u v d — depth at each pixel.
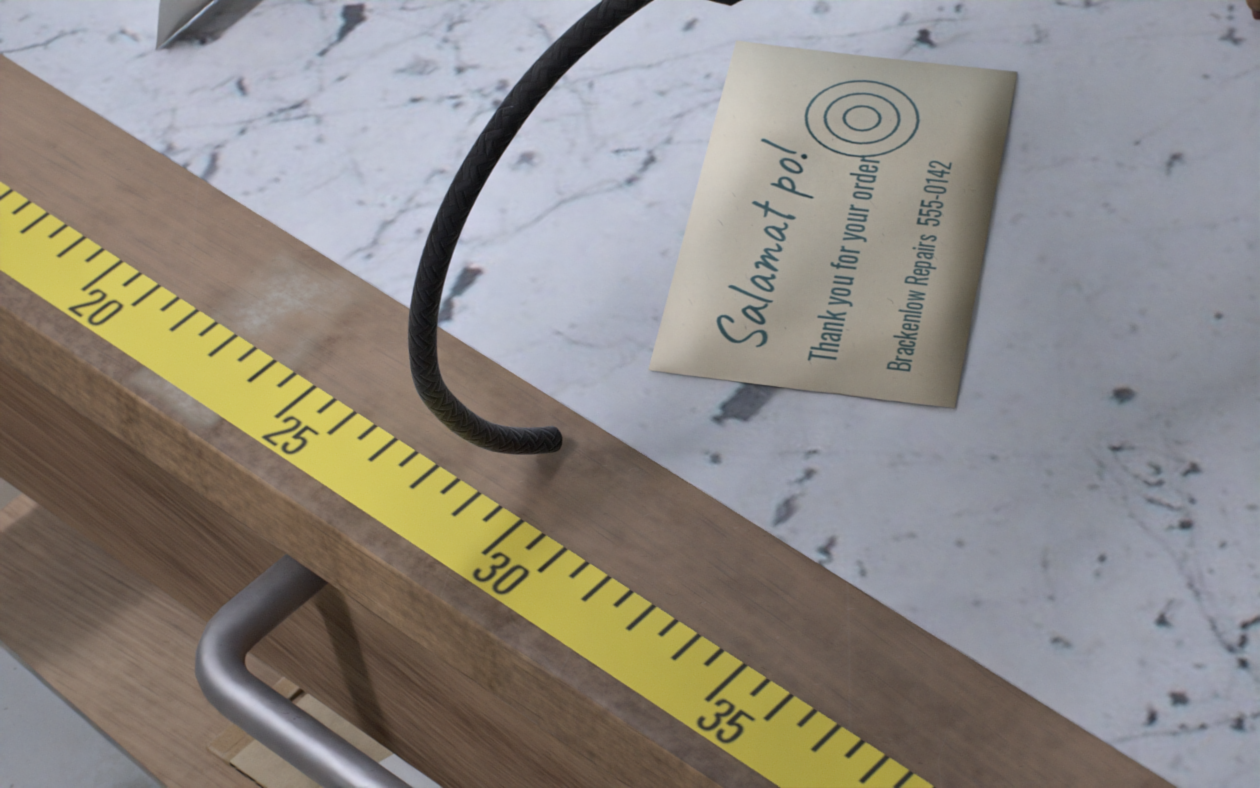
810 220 0.690
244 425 0.658
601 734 0.618
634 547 0.637
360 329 0.674
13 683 0.603
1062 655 0.617
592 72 0.720
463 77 0.720
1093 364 0.663
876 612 0.626
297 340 0.673
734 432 0.654
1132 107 0.710
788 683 0.615
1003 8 0.730
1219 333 0.668
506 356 0.668
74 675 1.047
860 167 0.699
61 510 0.793
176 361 0.669
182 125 0.712
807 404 0.658
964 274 0.679
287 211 0.695
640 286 0.679
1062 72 0.717
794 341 0.668
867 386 0.660
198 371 0.668
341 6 0.735
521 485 0.647
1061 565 0.631
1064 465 0.647
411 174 0.701
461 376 0.666
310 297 0.680
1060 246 0.684
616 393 0.661
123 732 1.033
